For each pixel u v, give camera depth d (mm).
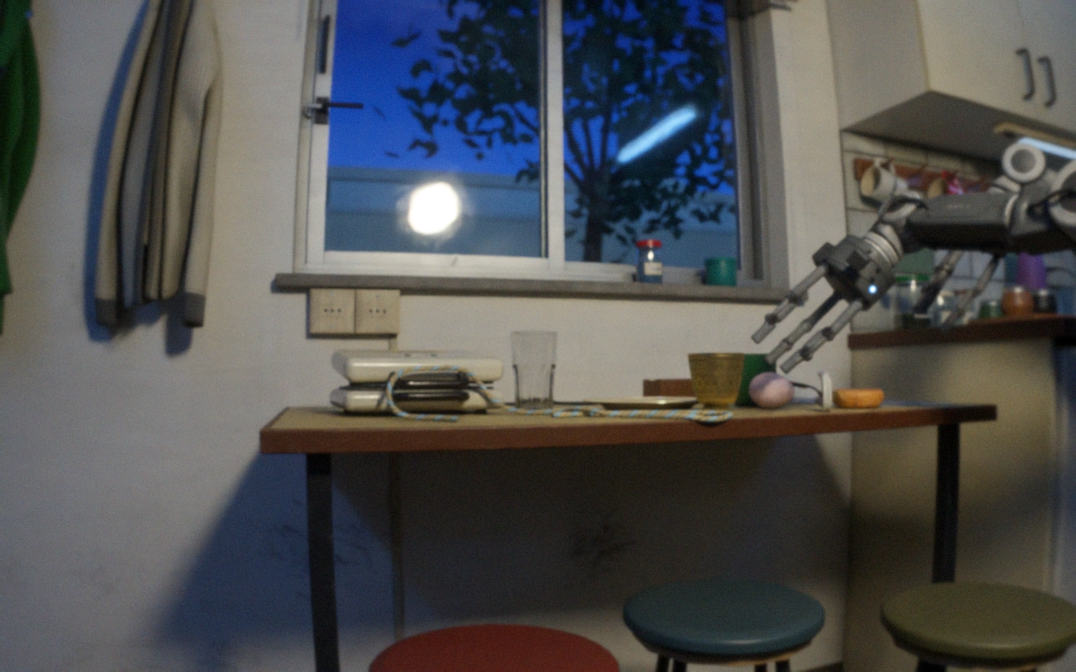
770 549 1635
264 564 1314
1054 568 1161
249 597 1302
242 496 1309
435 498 1417
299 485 1342
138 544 1245
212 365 1303
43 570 1186
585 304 1524
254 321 1330
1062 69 1597
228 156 1324
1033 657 770
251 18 1342
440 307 1435
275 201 1349
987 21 1511
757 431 959
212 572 1284
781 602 1020
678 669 954
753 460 1628
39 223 1211
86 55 1242
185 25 1217
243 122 1334
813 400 1425
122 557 1235
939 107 1532
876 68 1594
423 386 1011
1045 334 1165
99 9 1249
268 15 1352
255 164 1339
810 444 1677
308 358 1357
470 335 1451
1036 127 1597
